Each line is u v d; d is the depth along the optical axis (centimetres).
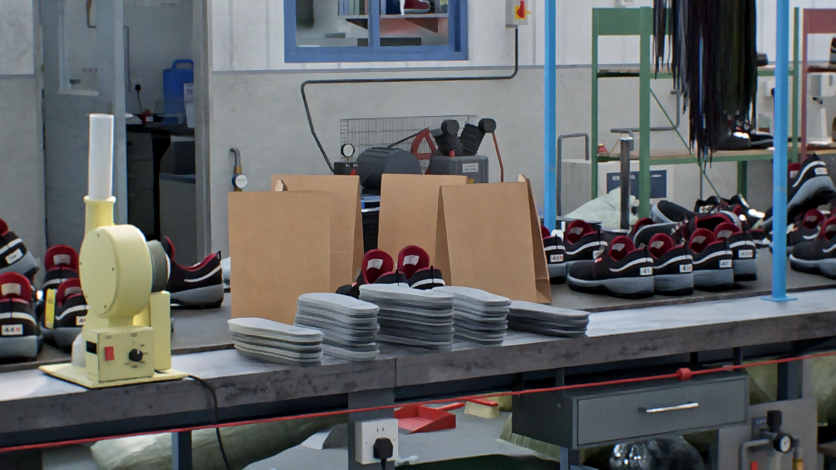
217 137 965.3
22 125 911.7
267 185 982.1
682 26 503.7
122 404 369.8
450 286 436.9
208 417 411.0
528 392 417.2
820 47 1173.5
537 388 438.5
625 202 590.6
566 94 1075.1
